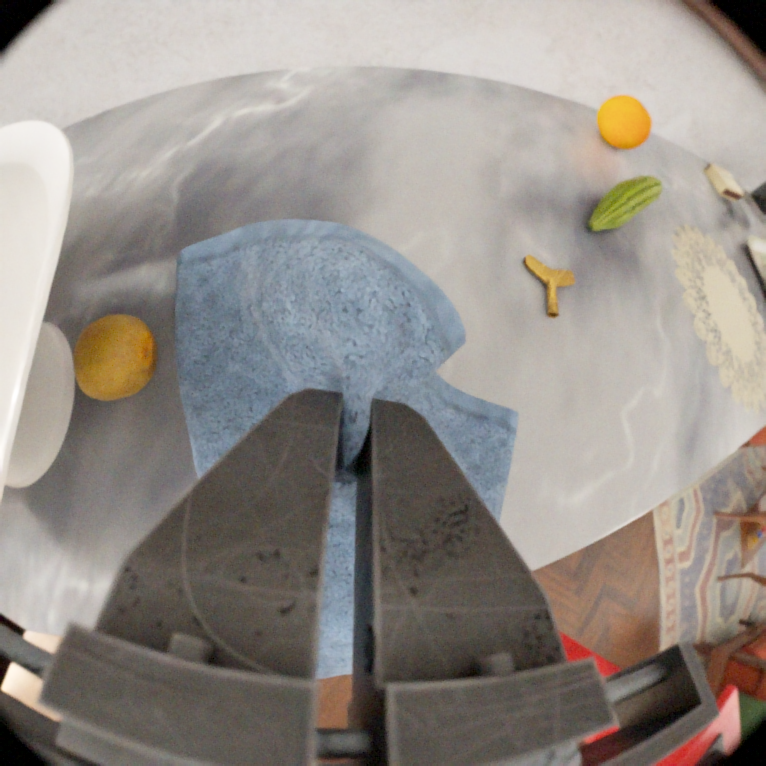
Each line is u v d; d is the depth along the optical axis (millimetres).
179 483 160
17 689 555
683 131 361
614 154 309
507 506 183
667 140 381
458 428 171
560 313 222
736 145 355
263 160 221
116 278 182
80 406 159
